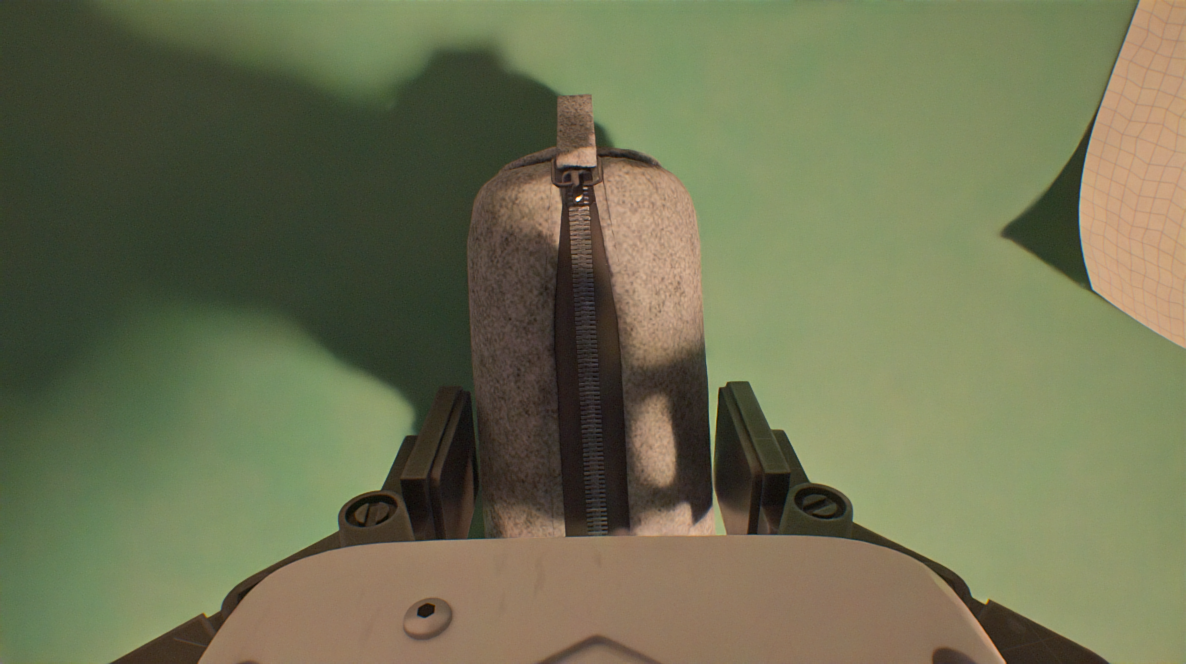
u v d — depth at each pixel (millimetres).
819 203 197
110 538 203
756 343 199
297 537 202
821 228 198
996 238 198
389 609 83
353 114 197
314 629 81
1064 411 200
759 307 199
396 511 122
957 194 197
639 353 145
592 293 142
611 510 145
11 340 200
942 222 197
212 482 202
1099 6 195
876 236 198
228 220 198
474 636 78
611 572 88
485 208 151
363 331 200
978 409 200
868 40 195
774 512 129
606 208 143
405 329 199
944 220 197
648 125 197
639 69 196
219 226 198
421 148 197
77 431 201
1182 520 201
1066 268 198
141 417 201
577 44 196
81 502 202
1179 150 196
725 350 199
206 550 203
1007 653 101
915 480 201
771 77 196
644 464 146
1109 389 199
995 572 202
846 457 201
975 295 198
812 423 200
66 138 197
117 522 202
